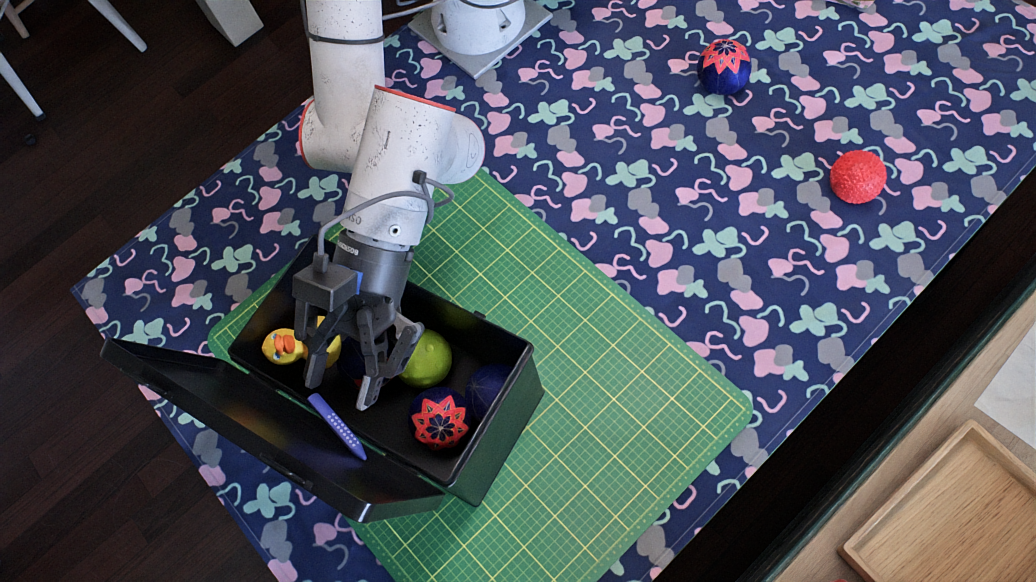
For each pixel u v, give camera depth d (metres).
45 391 1.976
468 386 0.909
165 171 2.226
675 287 1.002
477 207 1.086
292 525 0.936
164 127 2.297
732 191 1.050
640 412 0.937
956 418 0.916
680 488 0.895
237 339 0.860
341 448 0.794
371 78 0.804
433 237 1.075
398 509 0.660
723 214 1.037
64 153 2.307
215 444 0.992
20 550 1.807
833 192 1.031
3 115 2.408
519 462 0.931
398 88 1.198
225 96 2.317
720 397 0.933
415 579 0.889
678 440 0.918
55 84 2.434
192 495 1.811
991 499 0.867
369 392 0.776
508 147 1.126
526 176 1.101
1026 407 0.910
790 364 0.942
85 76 2.431
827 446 1.678
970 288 1.784
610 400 0.948
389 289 0.744
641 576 0.863
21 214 2.231
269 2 2.460
